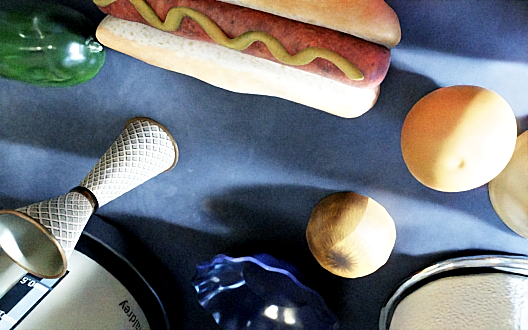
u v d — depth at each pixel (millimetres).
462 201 248
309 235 271
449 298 252
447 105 183
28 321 296
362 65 181
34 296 308
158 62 215
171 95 278
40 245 238
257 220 310
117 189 262
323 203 273
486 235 254
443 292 259
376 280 301
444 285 263
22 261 231
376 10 176
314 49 181
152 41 209
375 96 199
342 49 182
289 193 287
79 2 265
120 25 216
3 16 236
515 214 223
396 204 264
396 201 262
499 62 204
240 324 338
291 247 312
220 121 276
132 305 350
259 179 290
